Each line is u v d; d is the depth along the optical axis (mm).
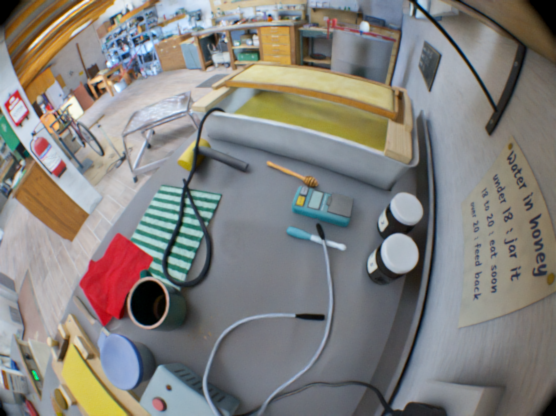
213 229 412
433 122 454
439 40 373
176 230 401
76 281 1211
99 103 3828
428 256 274
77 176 1329
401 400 165
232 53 2841
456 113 298
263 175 479
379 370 234
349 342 282
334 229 393
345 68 1066
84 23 1972
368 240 374
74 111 3400
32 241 1491
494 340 85
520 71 66
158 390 189
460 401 60
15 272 1217
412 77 855
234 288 346
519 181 107
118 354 222
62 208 1259
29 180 832
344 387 241
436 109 435
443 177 339
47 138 888
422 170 412
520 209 103
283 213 420
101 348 221
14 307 839
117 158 2035
